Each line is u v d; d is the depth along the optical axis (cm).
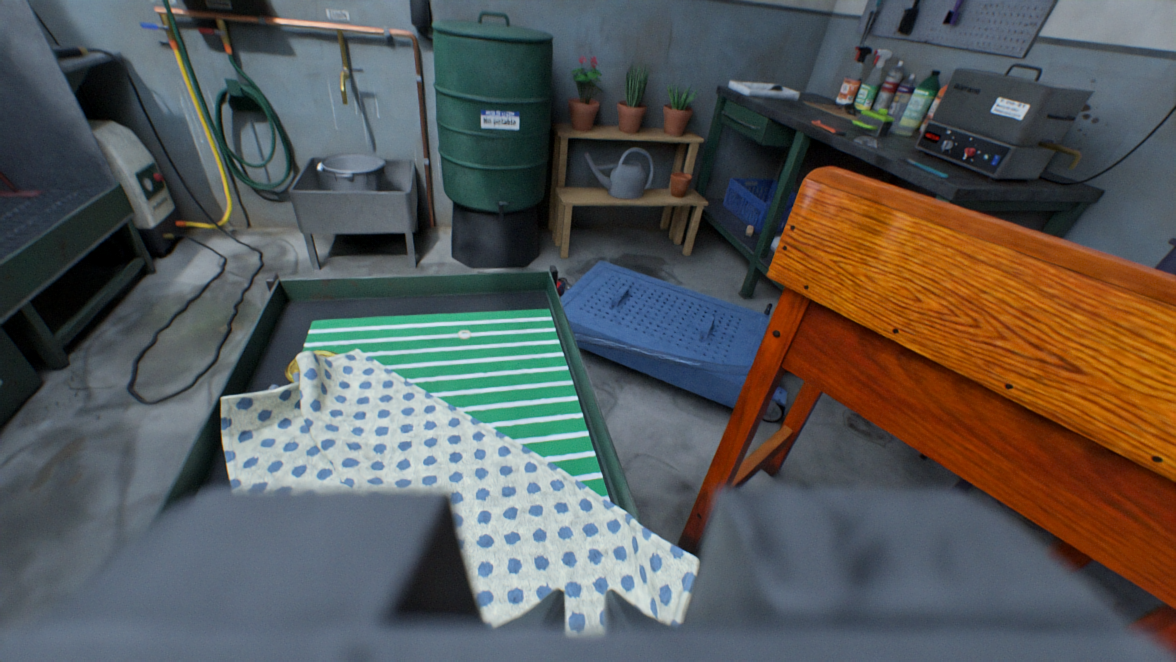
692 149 266.1
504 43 183.9
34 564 111.3
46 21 188.8
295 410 56.8
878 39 233.4
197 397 156.7
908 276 64.8
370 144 243.3
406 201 215.8
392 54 222.8
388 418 58.2
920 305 64.9
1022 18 173.5
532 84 197.8
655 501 142.8
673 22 243.5
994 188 142.2
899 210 63.4
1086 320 52.9
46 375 157.5
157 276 209.2
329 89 225.0
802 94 264.3
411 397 61.4
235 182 238.8
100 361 165.1
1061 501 62.9
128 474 132.1
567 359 71.7
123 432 142.9
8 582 107.8
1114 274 50.1
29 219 167.5
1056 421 57.8
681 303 202.9
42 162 180.7
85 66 177.9
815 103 238.6
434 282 80.8
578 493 52.4
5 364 141.2
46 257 154.7
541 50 194.1
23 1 154.5
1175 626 57.6
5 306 139.7
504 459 55.1
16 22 157.0
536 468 54.5
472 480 52.4
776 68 270.5
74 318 168.4
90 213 174.6
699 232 312.4
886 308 68.3
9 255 142.8
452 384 64.7
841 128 194.2
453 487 51.4
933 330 64.6
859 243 68.2
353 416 57.5
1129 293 49.8
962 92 154.6
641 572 44.6
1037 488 64.5
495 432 58.2
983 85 148.4
